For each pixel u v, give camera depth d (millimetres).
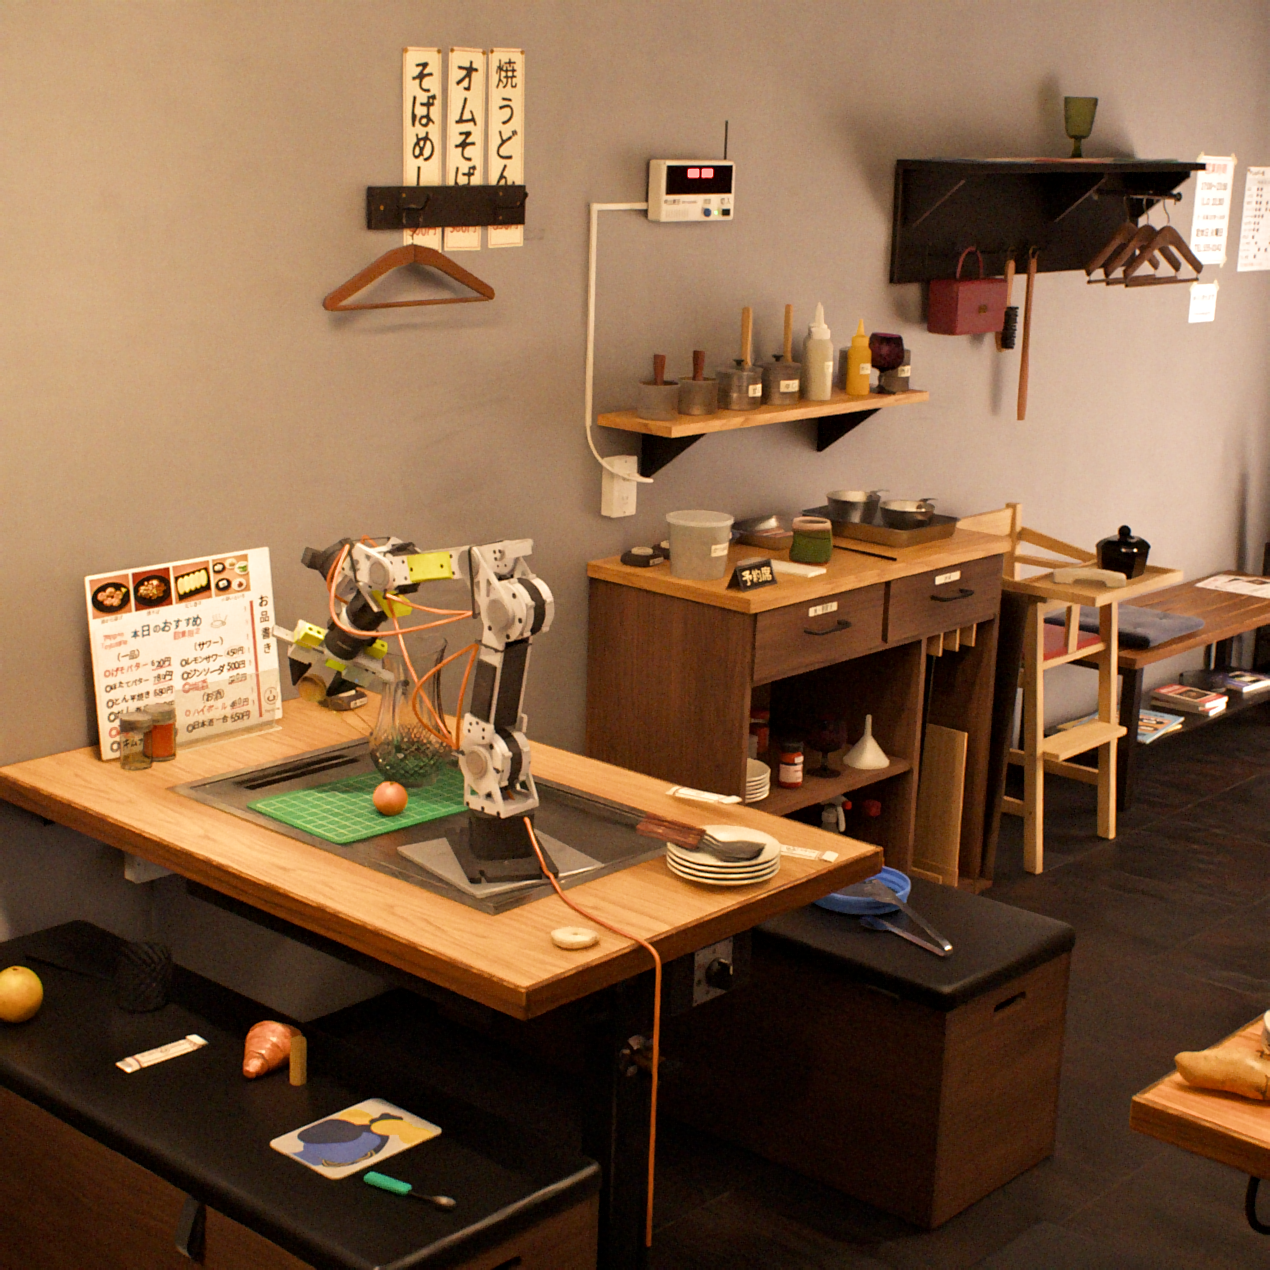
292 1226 2614
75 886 3583
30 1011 3114
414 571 3072
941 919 3648
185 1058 3034
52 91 3280
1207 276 6144
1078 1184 3651
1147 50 5668
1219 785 5839
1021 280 5415
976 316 5098
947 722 4941
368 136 3757
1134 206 5721
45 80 3267
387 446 3923
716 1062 3739
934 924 3625
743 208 4552
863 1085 3525
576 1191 2753
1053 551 5385
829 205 4772
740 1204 3547
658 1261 3365
